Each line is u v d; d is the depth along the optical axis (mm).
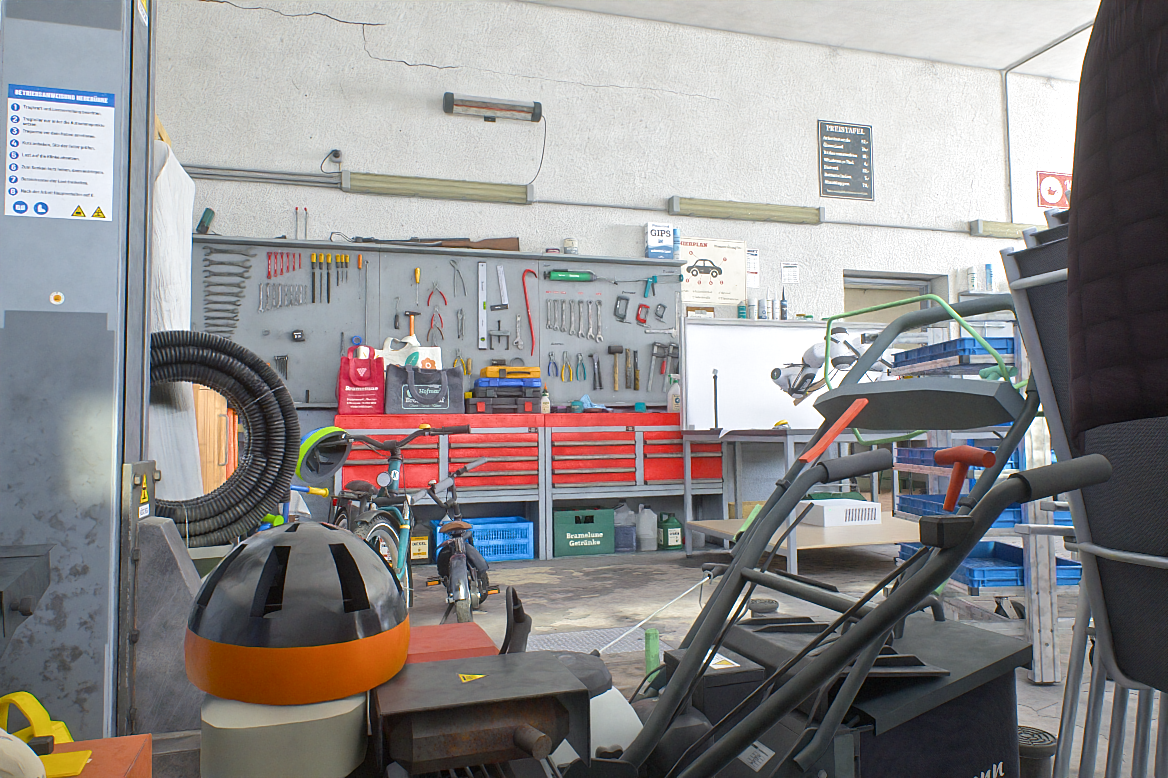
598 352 5708
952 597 3139
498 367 5133
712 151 6100
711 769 775
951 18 6044
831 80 6441
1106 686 2503
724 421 5274
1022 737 1801
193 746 1801
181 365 2301
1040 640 2518
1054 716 2256
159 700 1895
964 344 2626
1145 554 1161
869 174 6490
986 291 6598
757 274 6144
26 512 1769
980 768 1337
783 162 6272
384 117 5404
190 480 2505
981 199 6806
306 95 5272
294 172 5193
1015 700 1387
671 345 5847
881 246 6484
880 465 1122
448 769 700
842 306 6347
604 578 4440
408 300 5347
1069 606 3614
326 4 5339
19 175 1803
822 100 6409
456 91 5554
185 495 2493
